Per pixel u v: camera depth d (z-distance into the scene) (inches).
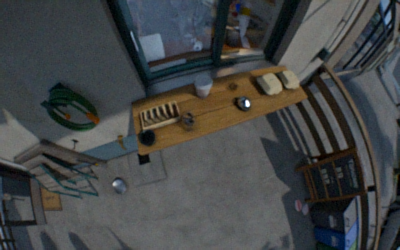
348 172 28.22
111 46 15.56
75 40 11.43
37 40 7.03
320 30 21.35
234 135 65.60
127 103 29.18
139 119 27.55
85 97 21.56
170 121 25.94
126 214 49.87
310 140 63.54
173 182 56.99
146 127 24.92
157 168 57.78
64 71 14.25
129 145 52.29
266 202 52.07
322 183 40.76
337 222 26.28
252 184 56.00
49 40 8.56
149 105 28.87
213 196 54.44
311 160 58.75
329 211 33.33
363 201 21.93
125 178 56.98
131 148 56.17
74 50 12.59
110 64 18.30
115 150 51.97
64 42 10.52
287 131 66.09
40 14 4.66
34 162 24.44
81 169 57.19
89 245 39.03
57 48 10.43
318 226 39.94
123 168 58.88
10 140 14.00
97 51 15.03
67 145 33.13
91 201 50.64
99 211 48.96
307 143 62.89
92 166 58.37
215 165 60.01
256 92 30.28
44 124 20.20
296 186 53.86
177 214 51.19
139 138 24.61
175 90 30.37
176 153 62.27
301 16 18.17
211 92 30.10
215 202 53.38
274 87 27.45
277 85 27.63
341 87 33.98
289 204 50.44
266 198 52.87
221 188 55.81
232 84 31.06
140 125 27.00
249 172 58.31
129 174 57.85
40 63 9.99
